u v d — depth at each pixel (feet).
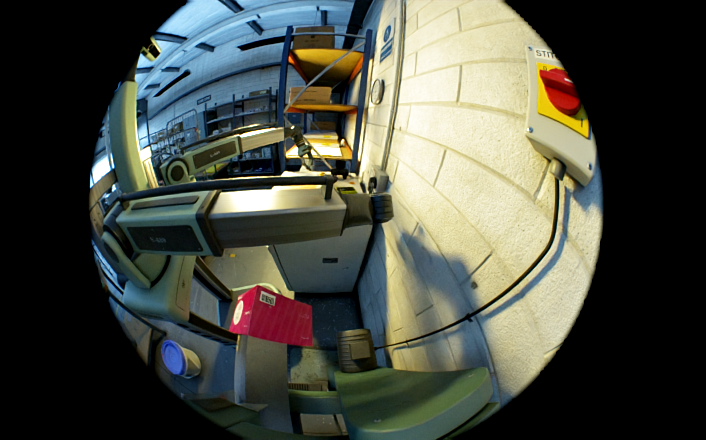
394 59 1.418
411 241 1.418
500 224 0.488
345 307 3.544
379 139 2.357
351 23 2.560
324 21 4.549
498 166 0.491
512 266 0.365
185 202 0.431
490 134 0.503
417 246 1.303
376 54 2.041
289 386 1.193
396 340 1.324
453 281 0.779
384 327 1.748
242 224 0.568
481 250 0.599
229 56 4.945
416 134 1.296
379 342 1.805
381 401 0.223
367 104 2.991
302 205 0.698
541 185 0.236
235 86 6.822
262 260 4.462
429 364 0.650
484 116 0.508
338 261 2.761
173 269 0.496
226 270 3.729
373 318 2.269
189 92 5.110
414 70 1.070
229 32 2.860
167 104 4.359
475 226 0.670
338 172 3.243
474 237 0.668
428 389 0.209
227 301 2.297
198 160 1.131
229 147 1.466
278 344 0.773
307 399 0.479
